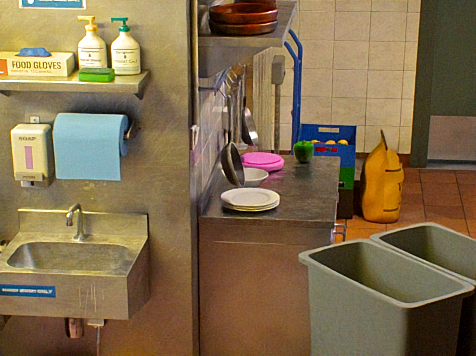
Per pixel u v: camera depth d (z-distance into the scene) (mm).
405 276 3568
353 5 6635
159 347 3901
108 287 3418
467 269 3746
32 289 3449
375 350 3379
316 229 3828
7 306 3483
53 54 3474
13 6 3474
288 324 3985
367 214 6059
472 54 6790
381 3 6613
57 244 3675
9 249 3612
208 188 4004
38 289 3446
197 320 3965
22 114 3613
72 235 3729
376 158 5961
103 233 3733
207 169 4066
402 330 3265
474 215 6170
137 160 3633
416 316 3250
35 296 3457
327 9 6661
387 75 6779
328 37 6726
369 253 3680
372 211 6027
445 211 6234
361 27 6681
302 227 3832
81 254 3673
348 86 6832
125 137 3495
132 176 3657
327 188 4134
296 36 6118
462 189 6596
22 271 3439
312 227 3823
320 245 3851
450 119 6963
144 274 3685
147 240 3711
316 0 6647
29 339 3945
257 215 3858
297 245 3860
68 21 3474
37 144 3543
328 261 3647
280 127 6984
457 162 7095
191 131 3593
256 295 3954
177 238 3728
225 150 3800
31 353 3967
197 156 3794
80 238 3687
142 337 3893
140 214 3691
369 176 5962
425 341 3307
